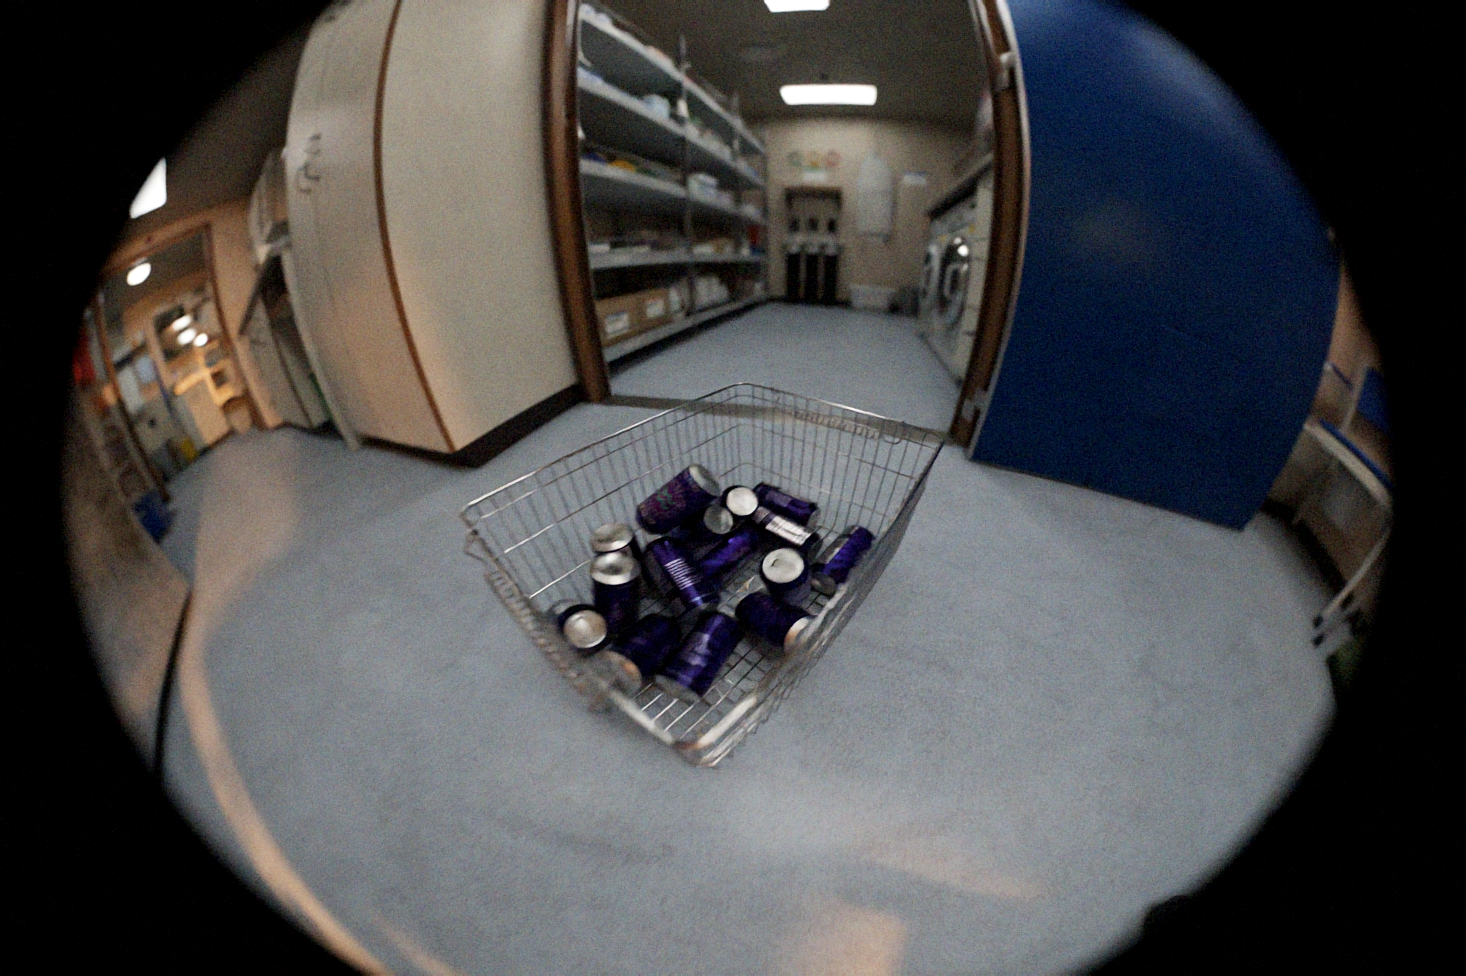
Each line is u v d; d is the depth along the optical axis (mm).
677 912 151
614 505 698
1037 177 366
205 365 1255
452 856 159
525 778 270
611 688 176
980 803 220
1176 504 541
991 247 593
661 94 1128
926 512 648
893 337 2039
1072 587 451
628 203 1462
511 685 374
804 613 372
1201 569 391
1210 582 355
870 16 592
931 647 411
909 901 138
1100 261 401
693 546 521
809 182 2609
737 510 527
